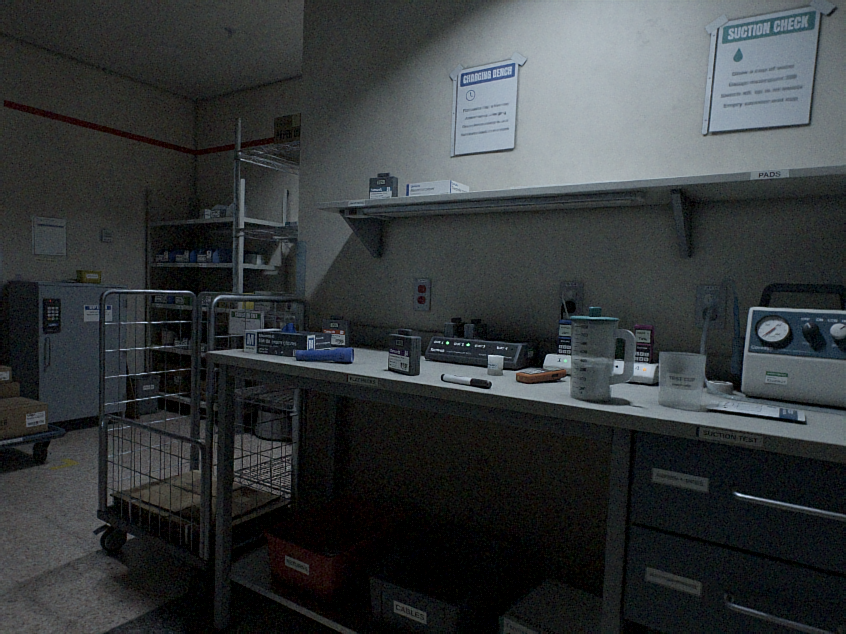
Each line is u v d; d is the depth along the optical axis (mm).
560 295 1712
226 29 3703
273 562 1718
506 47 1793
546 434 1754
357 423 2174
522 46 1763
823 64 1347
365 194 2123
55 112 4227
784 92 1388
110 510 2276
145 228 4875
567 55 1686
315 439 2299
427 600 1396
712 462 980
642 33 1568
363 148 2122
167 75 4586
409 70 1998
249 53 4086
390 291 2071
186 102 5122
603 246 1643
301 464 2261
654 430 1015
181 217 5155
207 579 1961
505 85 1794
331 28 2192
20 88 4027
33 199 4142
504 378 1409
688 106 1510
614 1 1607
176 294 2501
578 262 1685
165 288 5068
